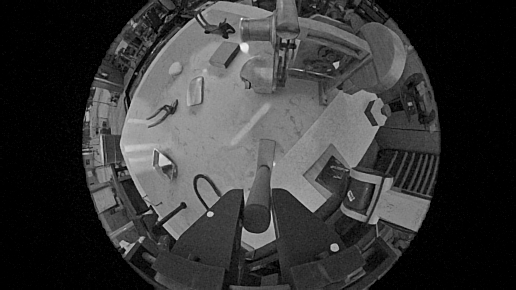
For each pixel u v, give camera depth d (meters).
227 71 0.287
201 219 0.054
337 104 0.269
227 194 0.085
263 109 0.286
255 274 0.993
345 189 0.161
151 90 0.316
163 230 0.840
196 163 0.309
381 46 0.051
